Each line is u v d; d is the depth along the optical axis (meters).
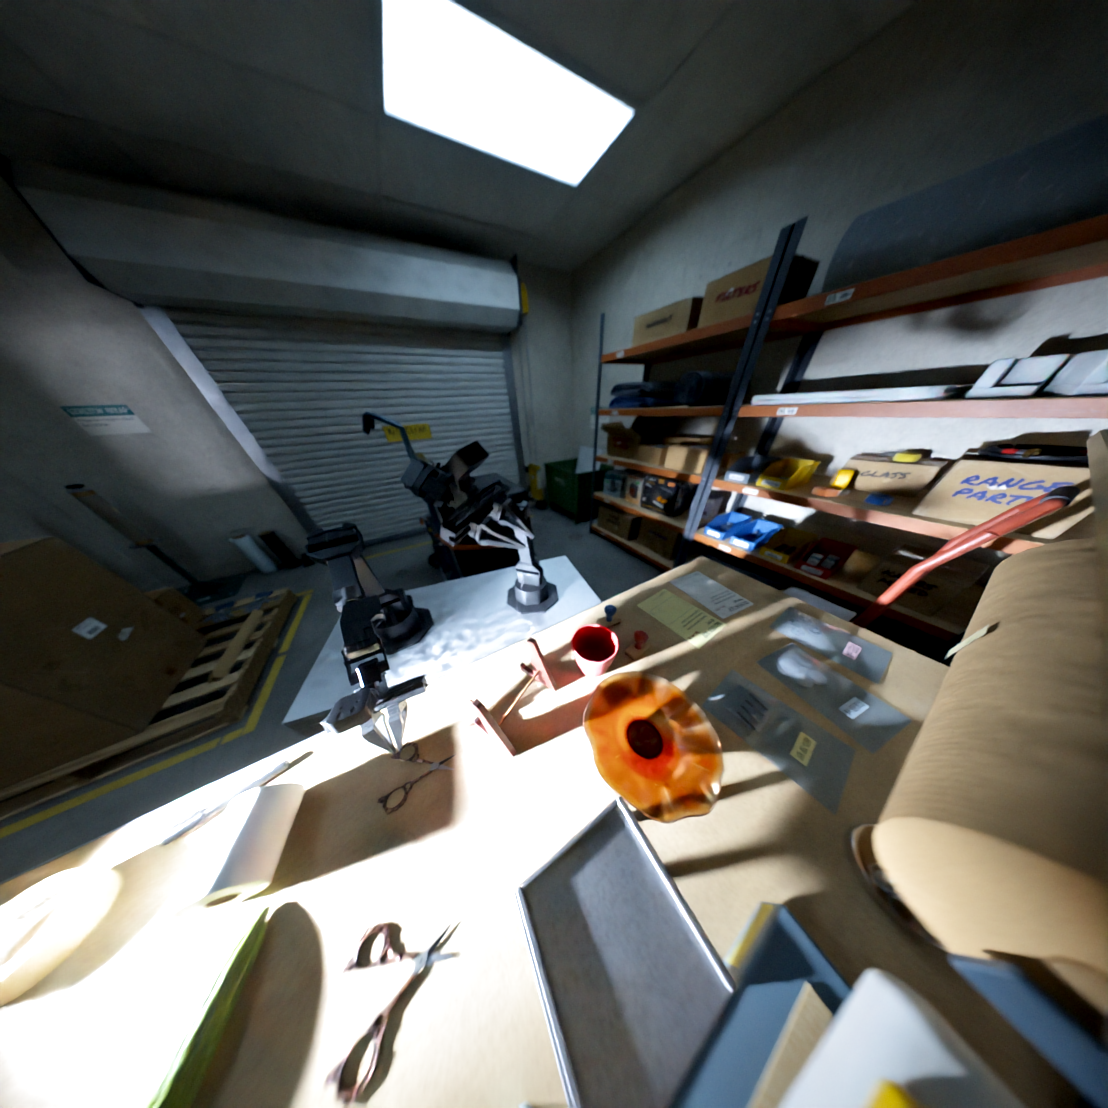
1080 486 0.747
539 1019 0.253
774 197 1.367
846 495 1.230
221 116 1.171
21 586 0.999
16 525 1.651
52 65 0.980
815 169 1.231
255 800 0.352
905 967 0.267
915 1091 0.133
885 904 0.292
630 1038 0.215
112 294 1.584
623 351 1.830
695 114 1.263
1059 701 0.180
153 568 2.270
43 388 1.625
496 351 2.687
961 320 1.055
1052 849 0.123
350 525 0.601
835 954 0.275
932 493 0.958
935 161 0.996
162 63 0.990
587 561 2.490
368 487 2.729
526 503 0.684
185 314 1.708
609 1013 0.224
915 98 0.989
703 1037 0.214
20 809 1.031
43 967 0.281
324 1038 0.249
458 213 1.824
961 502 0.916
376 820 0.382
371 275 1.790
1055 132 0.828
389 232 1.972
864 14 0.956
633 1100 0.196
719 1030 0.217
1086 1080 0.118
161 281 1.459
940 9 0.906
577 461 3.641
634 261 2.105
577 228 2.037
